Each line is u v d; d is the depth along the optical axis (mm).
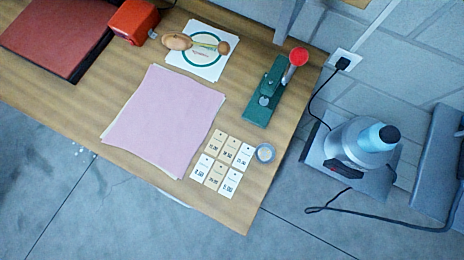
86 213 1469
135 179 1532
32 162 1556
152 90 738
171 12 827
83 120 709
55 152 1576
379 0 487
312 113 1150
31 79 746
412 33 519
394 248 1429
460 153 604
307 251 1420
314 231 1453
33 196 1494
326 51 703
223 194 651
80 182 1522
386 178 943
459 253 1423
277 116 720
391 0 472
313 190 1524
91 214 1467
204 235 1440
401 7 478
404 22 504
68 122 707
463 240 1445
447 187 591
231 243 1429
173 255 1406
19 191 1502
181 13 826
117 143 685
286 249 1422
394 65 625
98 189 1511
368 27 553
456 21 450
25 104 722
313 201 1504
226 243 1428
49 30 751
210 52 781
